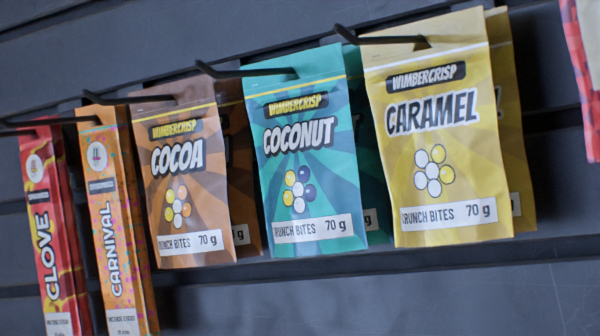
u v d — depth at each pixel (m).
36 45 1.026
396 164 0.708
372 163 0.764
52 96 1.017
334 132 0.749
